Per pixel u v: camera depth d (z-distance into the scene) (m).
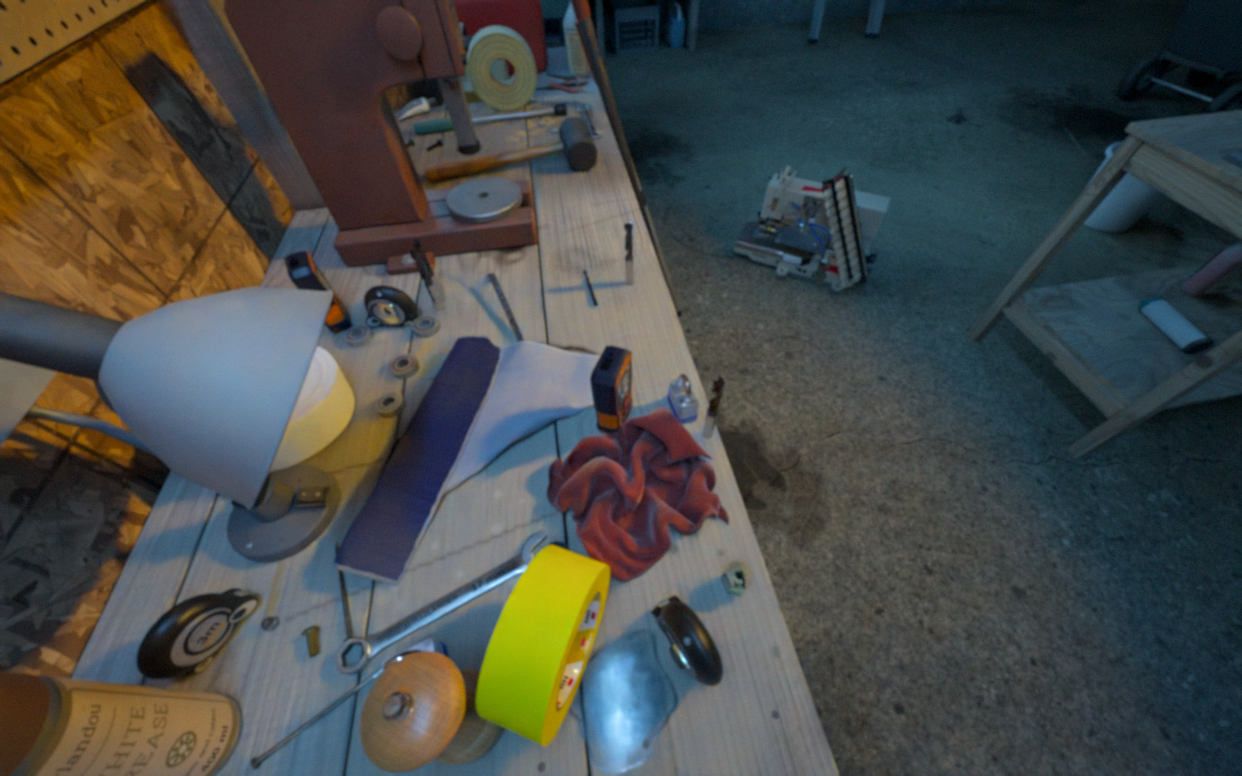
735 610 0.409
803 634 1.086
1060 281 1.824
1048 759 0.937
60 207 0.442
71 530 0.410
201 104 0.646
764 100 2.948
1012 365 1.569
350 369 0.595
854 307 1.761
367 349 0.616
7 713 0.231
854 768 0.936
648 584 0.425
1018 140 2.541
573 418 0.540
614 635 0.400
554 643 0.289
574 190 0.851
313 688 0.381
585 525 0.434
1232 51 2.322
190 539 0.461
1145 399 1.155
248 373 0.271
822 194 1.651
